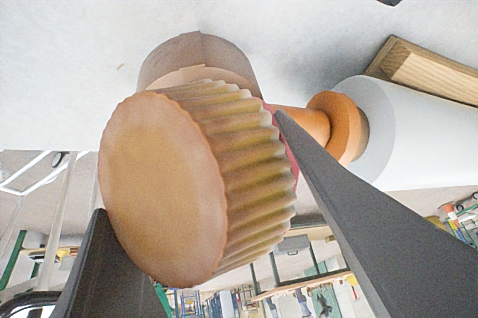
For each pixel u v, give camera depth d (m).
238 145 0.056
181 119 0.052
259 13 0.169
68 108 0.198
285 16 0.174
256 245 0.065
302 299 2.278
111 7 0.143
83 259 0.063
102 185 0.076
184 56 0.151
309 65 0.218
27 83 0.171
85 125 0.219
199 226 0.054
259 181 0.059
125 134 0.065
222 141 0.052
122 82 0.192
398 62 0.195
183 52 0.154
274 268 2.374
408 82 0.210
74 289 0.057
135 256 0.072
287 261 5.524
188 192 0.054
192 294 7.407
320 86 0.242
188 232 0.057
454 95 0.239
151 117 0.057
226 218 0.050
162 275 0.066
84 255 0.064
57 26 0.144
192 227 0.056
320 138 0.179
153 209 0.063
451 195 4.174
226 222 0.050
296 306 7.904
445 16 0.194
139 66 0.184
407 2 0.178
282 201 0.064
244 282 7.100
